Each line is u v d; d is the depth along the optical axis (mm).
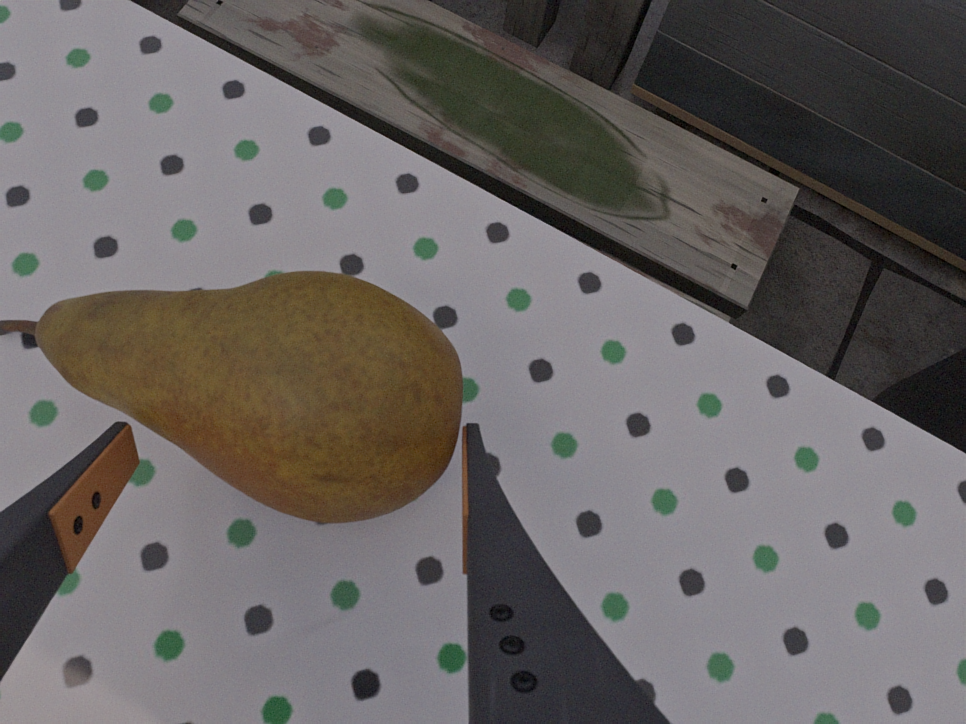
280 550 231
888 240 1181
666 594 237
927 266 1173
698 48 1018
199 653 220
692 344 263
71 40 277
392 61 1061
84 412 238
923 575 246
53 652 217
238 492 235
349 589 229
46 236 254
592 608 234
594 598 235
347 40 1065
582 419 252
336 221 265
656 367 259
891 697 234
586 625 132
